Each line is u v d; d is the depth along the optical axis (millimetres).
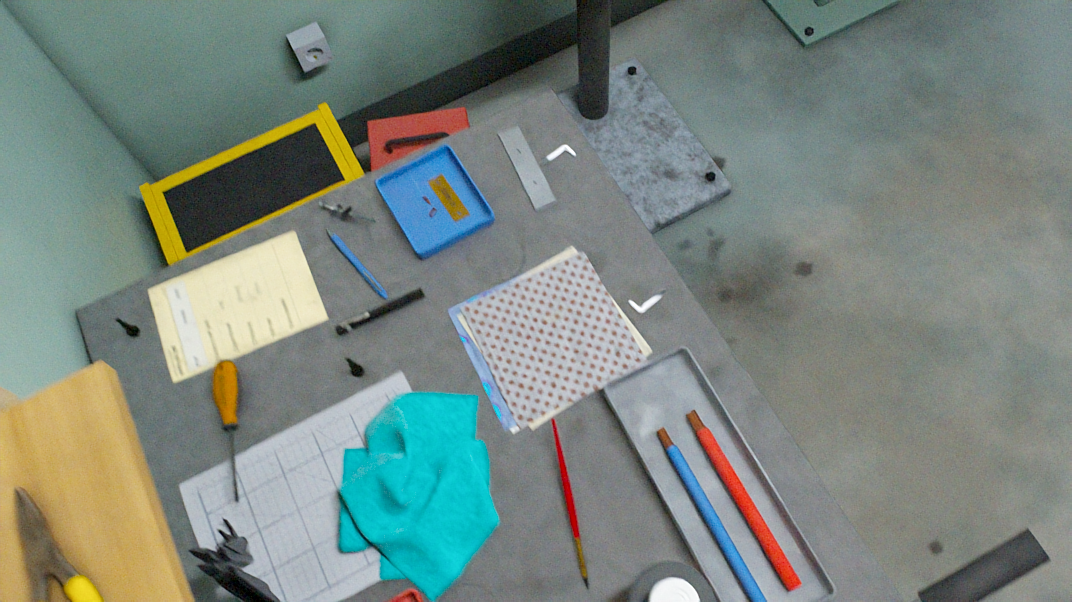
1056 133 2200
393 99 2226
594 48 1990
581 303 1084
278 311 1108
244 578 882
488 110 2332
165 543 598
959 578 651
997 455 1867
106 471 616
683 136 2206
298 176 1697
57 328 1052
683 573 848
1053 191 2130
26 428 634
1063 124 2210
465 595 949
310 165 1706
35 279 1058
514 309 1086
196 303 1119
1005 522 1807
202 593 966
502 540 971
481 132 1208
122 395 659
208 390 1068
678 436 1005
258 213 1666
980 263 2059
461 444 999
